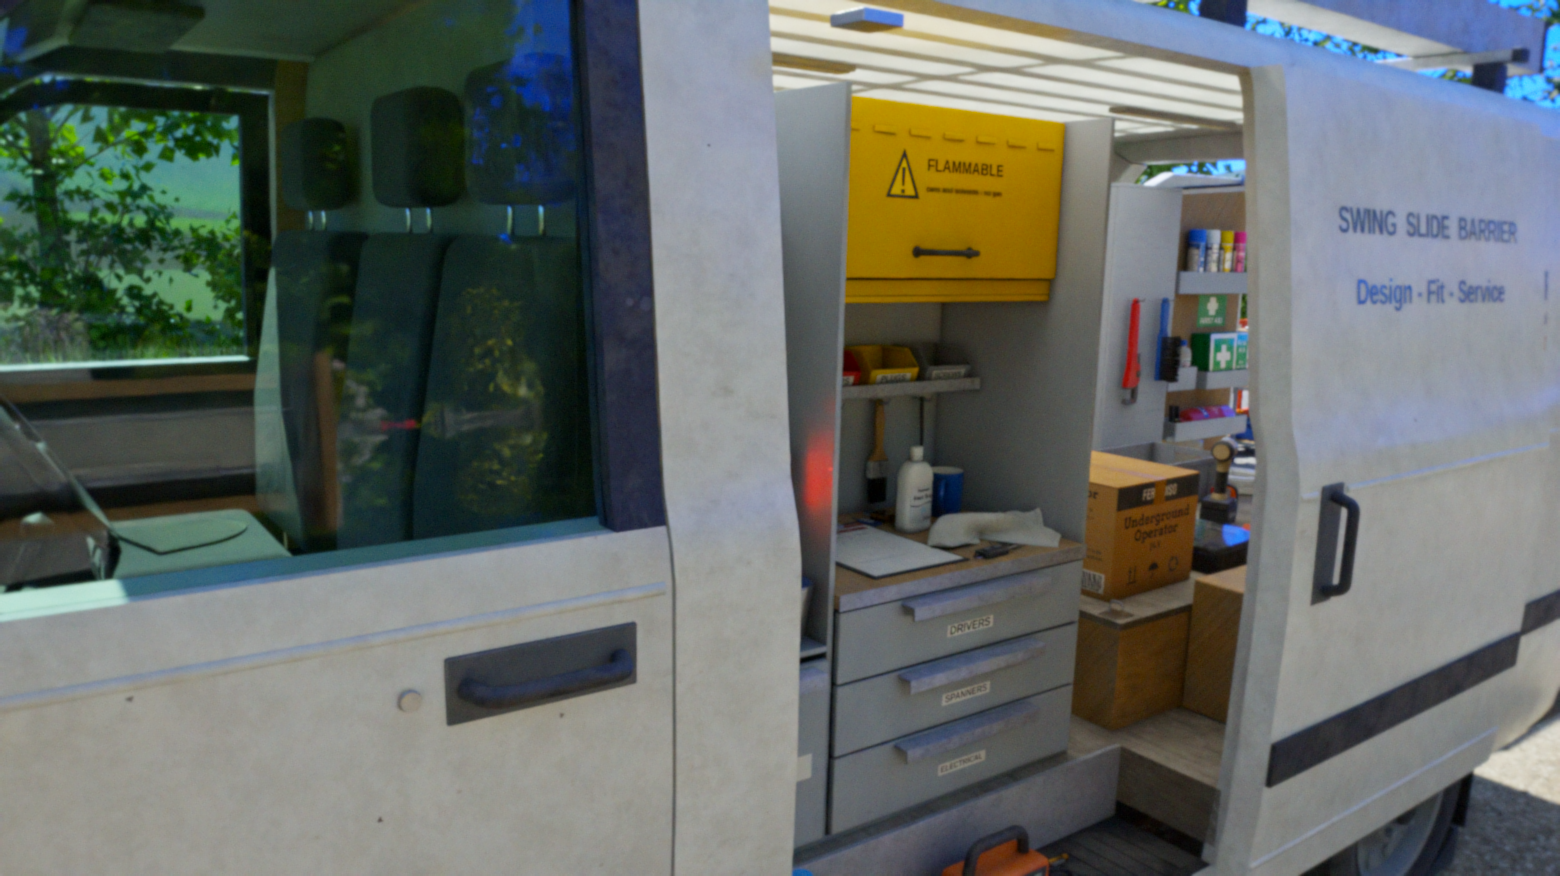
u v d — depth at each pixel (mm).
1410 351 2059
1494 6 2839
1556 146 2626
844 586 1872
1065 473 2201
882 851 1933
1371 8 2488
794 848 1851
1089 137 2086
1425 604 2179
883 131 1865
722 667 1278
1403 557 2087
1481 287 2225
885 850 1937
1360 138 1926
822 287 1768
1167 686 2472
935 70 2600
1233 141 3728
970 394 2392
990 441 2356
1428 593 2178
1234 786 1967
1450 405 2165
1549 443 2635
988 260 2061
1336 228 1883
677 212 1220
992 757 2113
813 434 1819
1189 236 4409
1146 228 3677
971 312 2369
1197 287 4391
